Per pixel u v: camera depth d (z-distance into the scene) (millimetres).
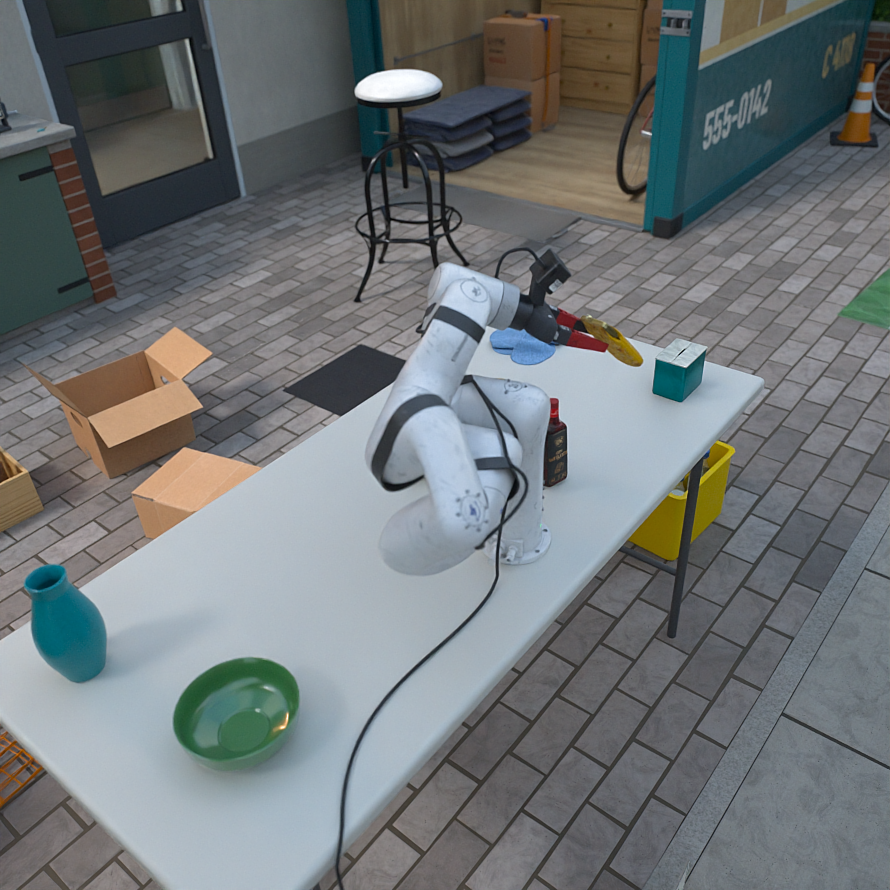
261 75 5029
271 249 4525
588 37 6044
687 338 3521
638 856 1772
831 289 3813
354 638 1320
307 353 3589
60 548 2657
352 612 1365
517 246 4387
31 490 2757
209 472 2636
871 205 4586
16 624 2403
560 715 2063
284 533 1530
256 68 4986
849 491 2683
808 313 3640
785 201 4696
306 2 5103
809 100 5337
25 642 1349
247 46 4889
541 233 4486
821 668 2135
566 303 3834
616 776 1923
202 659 1302
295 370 3475
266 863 1036
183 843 1063
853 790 1866
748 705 2058
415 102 3454
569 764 1954
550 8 6118
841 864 1737
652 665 2170
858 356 3336
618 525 1500
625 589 2389
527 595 1375
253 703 1218
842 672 2121
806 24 4865
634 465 1637
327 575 1436
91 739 1195
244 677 1233
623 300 3829
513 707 2088
